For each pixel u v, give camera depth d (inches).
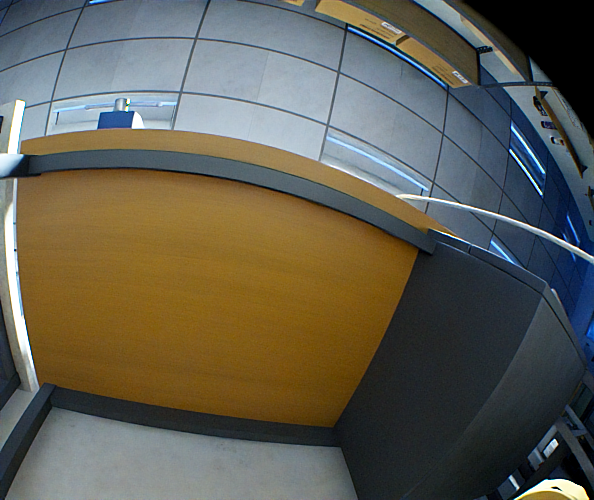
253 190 14.57
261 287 18.36
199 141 12.70
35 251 16.12
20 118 10.46
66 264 16.97
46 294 18.20
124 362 21.94
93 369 22.36
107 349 21.20
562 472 25.39
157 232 16.11
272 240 16.45
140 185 14.22
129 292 18.48
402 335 17.83
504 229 66.66
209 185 14.41
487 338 9.81
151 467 21.90
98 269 17.37
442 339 13.56
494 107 30.81
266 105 56.73
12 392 22.24
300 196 13.25
